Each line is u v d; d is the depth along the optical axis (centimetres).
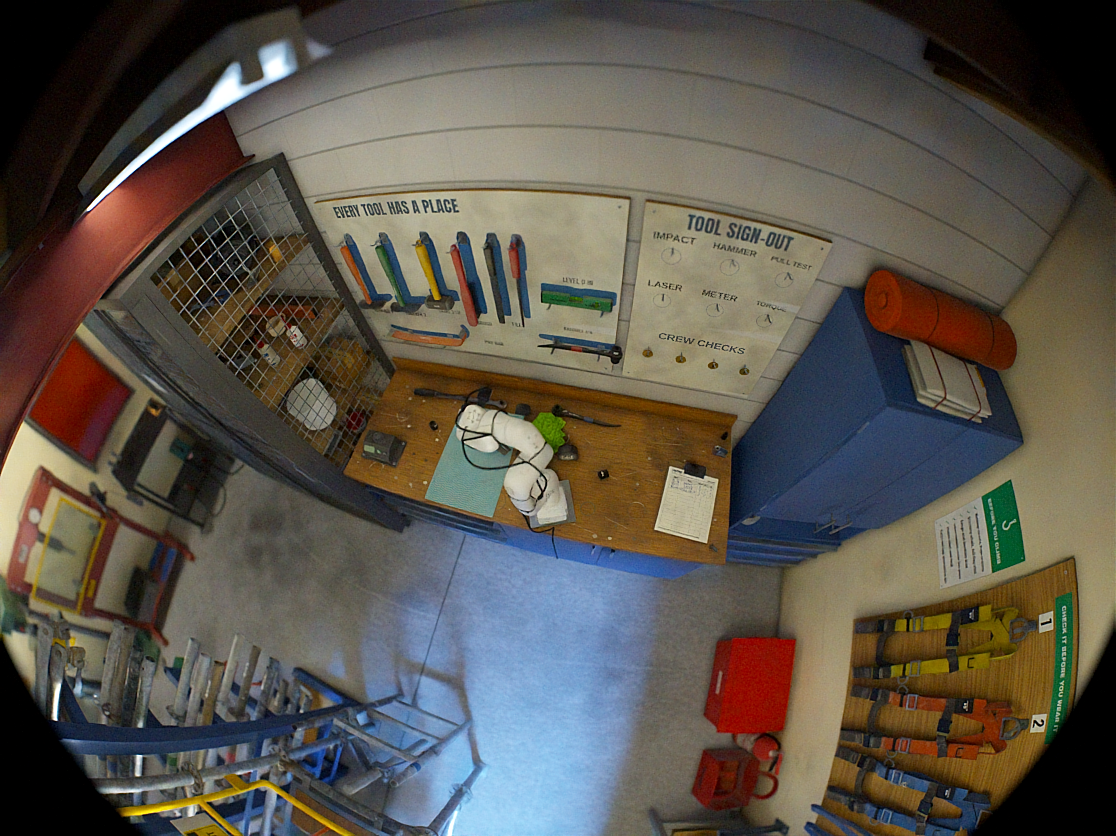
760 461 134.4
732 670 147.0
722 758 127.7
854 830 43.6
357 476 152.3
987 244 53.2
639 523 137.2
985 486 66.6
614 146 76.2
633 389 156.0
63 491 101.6
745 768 124.6
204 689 146.7
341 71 64.8
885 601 100.8
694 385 140.5
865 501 100.5
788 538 149.6
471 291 127.1
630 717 160.0
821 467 89.5
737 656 150.8
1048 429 43.4
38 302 31.1
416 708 153.5
